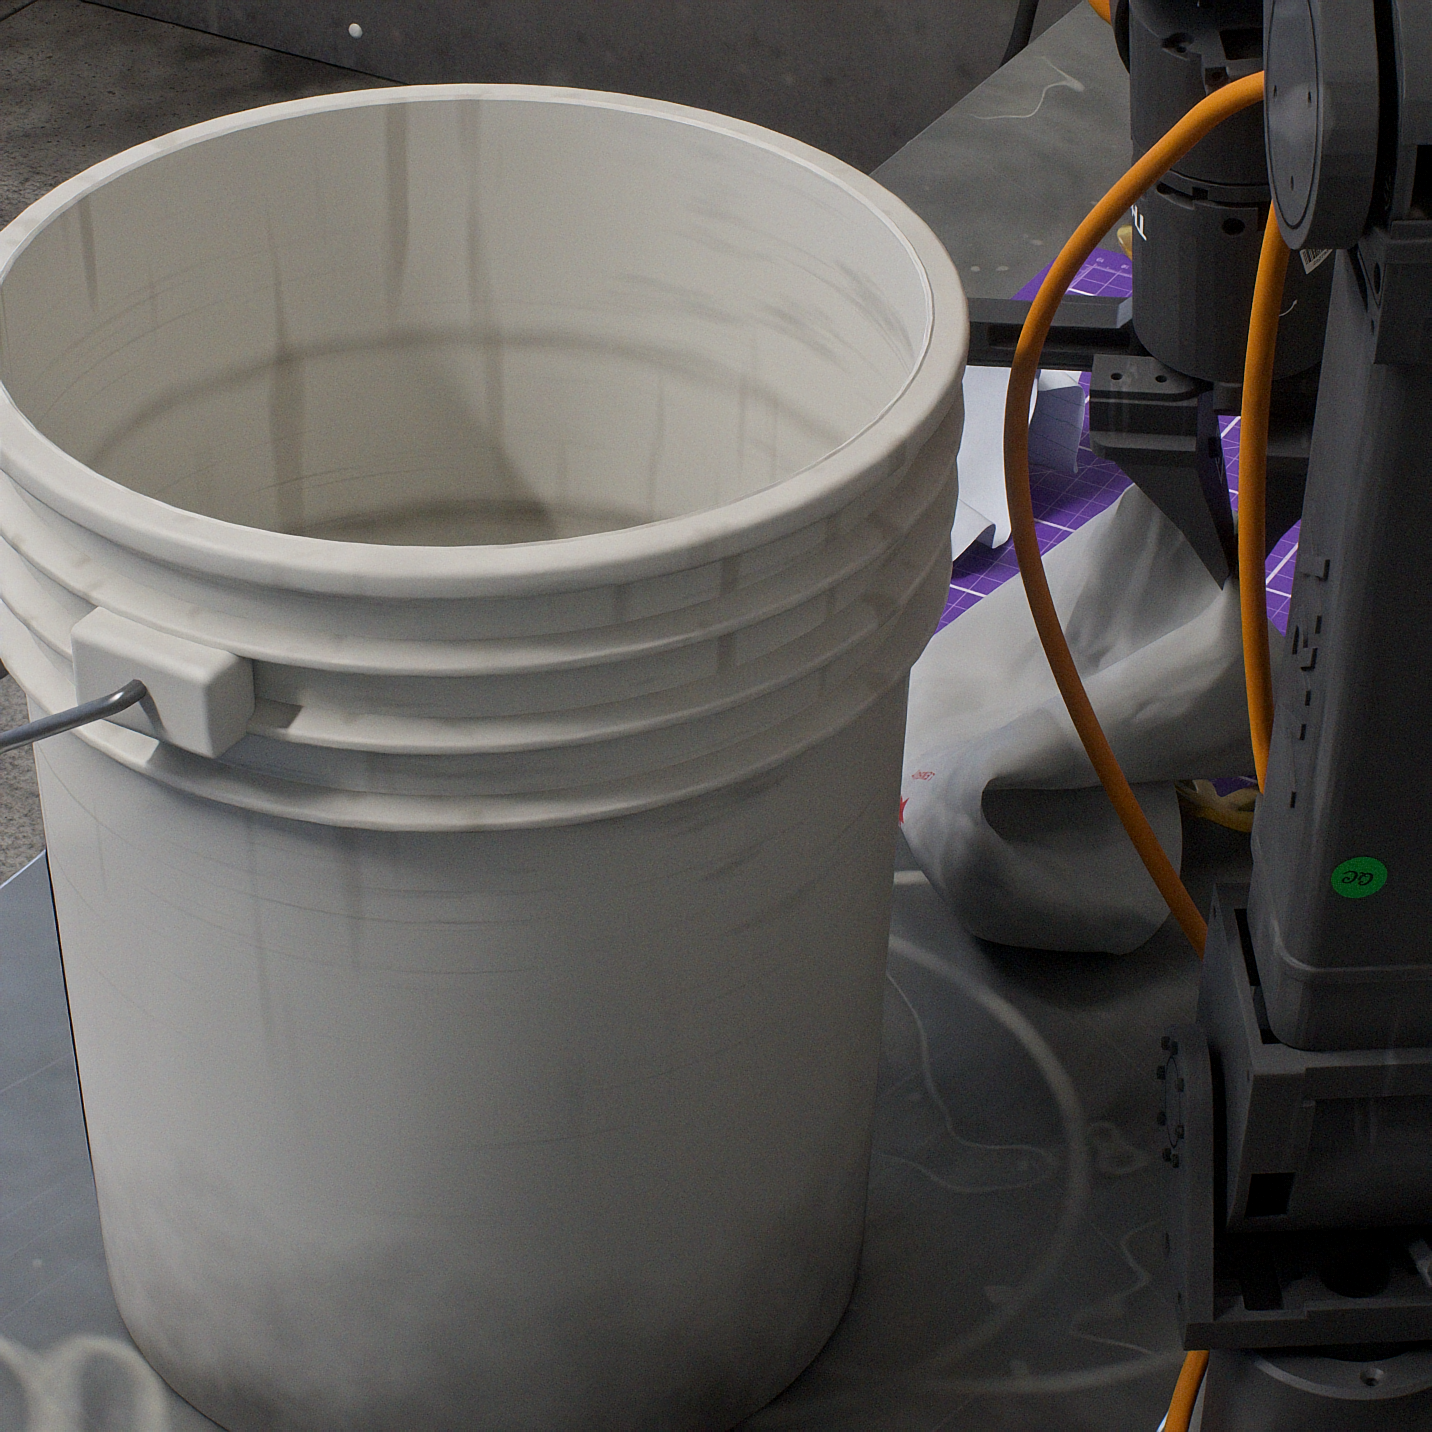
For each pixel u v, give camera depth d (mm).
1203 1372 918
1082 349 1072
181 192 940
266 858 833
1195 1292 865
